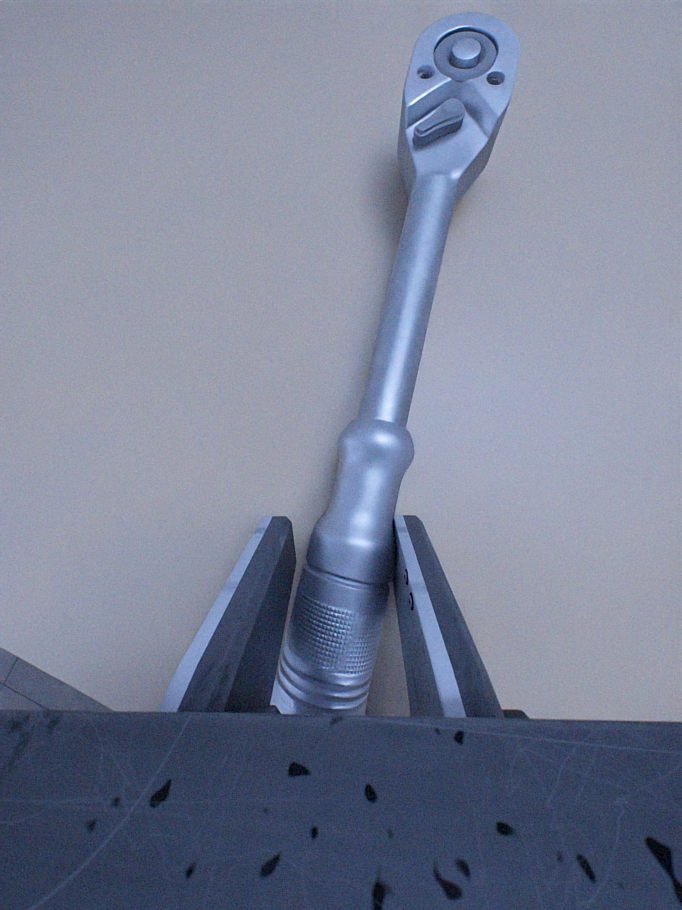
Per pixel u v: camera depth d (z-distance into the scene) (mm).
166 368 126
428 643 51
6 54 173
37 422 125
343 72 154
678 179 129
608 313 119
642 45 145
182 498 115
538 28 151
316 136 146
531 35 151
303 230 136
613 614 98
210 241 138
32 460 122
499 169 136
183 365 126
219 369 124
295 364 123
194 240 138
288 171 143
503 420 113
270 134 148
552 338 118
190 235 139
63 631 108
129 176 149
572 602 99
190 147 150
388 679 98
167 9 172
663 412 110
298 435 117
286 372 122
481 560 104
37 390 128
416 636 60
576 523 104
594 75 143
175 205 143
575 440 110
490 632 99
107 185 148
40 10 179
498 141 139
